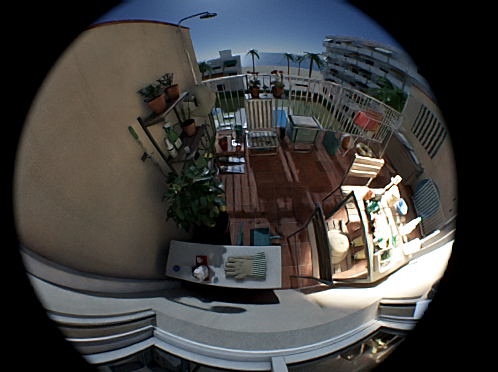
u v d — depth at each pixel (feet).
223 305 2.055
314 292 2.518
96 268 1.109
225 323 1.249
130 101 1.777
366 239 1.844
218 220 4.227
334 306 1.271
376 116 3.469
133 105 1.895
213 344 0.933
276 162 6.286
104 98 1.134
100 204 1.439
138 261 2.144
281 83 4.508
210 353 0.794
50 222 0.457
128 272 1.792
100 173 1.433
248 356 0.744
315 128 5.051
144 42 1.257
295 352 0.677
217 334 1.022
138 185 2.393
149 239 2.624
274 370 0.434
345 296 1.515
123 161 1.941
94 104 0.980
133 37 0.859
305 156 6.271
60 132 0.518
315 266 2.555
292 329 0.949
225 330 1.052
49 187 0.474
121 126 1.739
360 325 0.608
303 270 3.725
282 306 1.905
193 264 2.535
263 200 5.342
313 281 3.438
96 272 1.081
